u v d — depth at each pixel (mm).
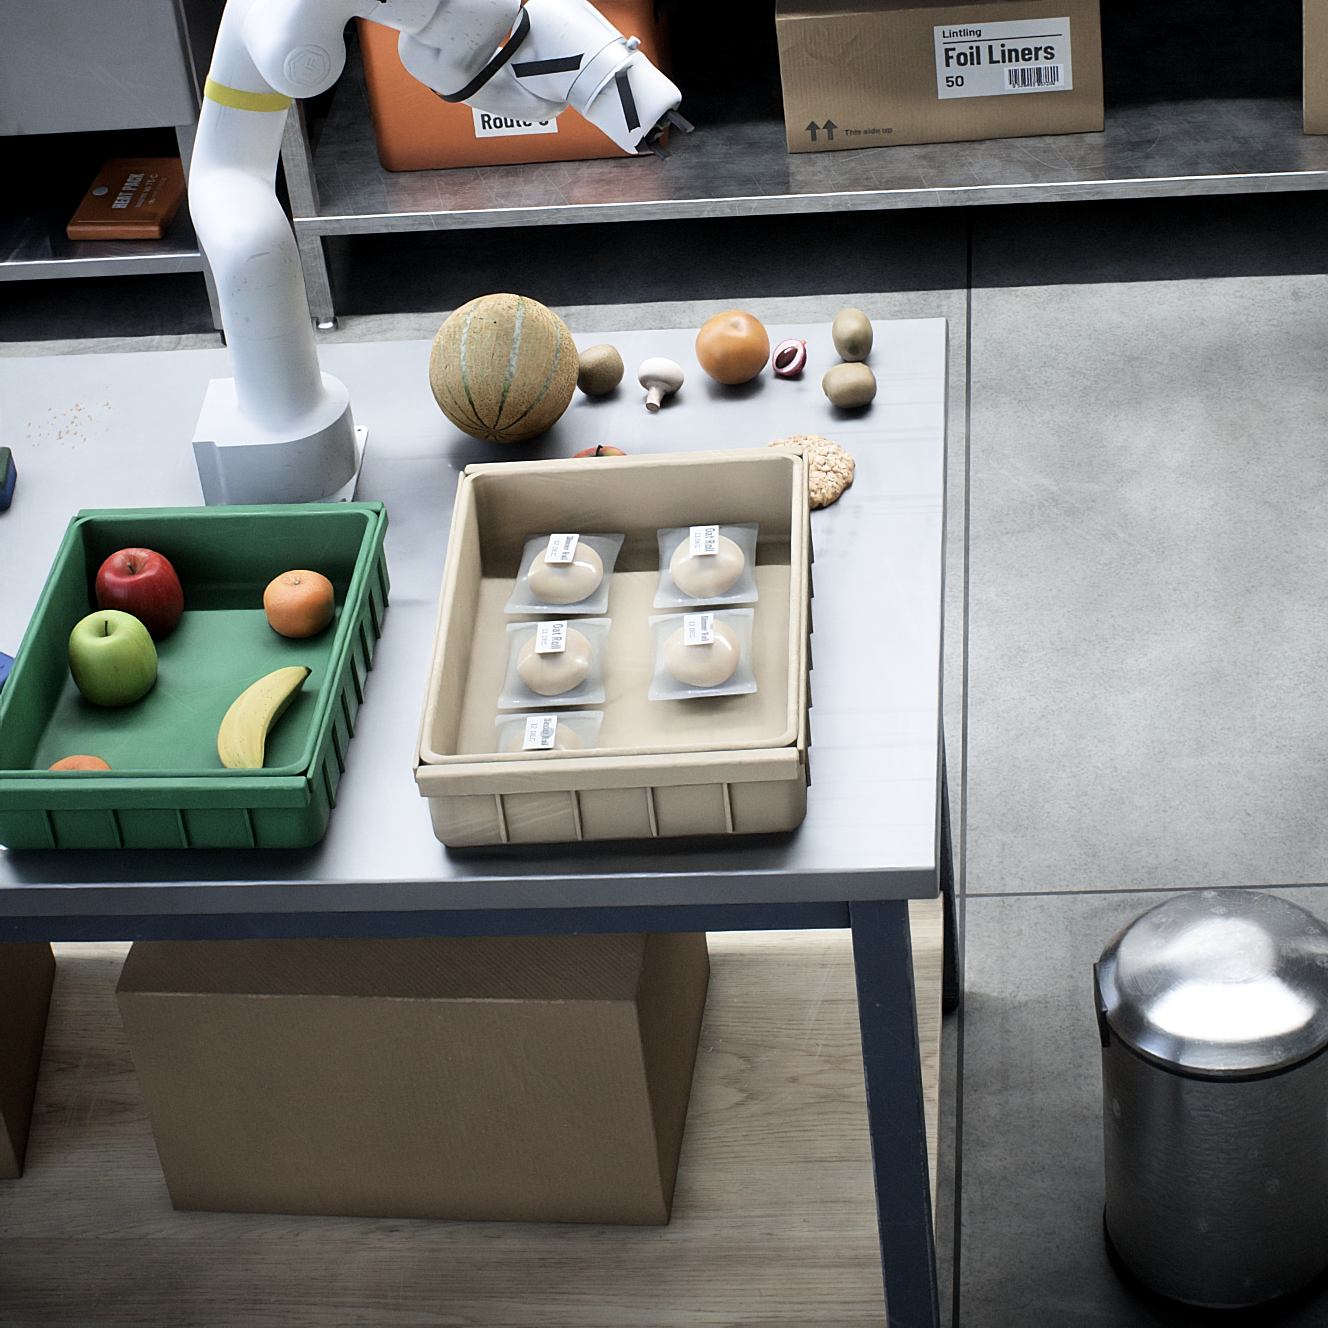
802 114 4917
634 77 3027
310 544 3006
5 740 2789
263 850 2753
